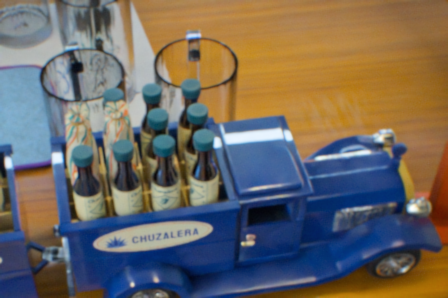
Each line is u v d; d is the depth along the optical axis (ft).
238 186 2.325
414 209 2.464
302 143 3.050
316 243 2.607
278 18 3.537
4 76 3.294
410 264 2.589
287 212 2.481
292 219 2.428
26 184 2.954
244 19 3.539
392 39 3.424
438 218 2.743
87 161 2.145
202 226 2.351
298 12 3.560
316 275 2.556
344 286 2.633
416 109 3.150
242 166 2.372
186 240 2.390
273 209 2.669
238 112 3.167
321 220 2.532
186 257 2.456
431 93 3.206
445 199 2.664
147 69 3.343
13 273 2.376
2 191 2.435
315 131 3.089
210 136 2.172
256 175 2.348
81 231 2.265
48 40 3.480
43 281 2.677
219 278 2.556
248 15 3.556
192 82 2.312
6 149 2.467
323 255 2.586
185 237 2.378
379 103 3.178
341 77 3.281
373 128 3.091
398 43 3.406
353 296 2.609
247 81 3.281
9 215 2.365
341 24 3.498
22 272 2.381
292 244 2.525
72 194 2.497
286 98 3.211
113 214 2.439
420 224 2.530
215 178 2.269
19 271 2.375
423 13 3.530
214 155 2.459
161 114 2.231
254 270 2.572
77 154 2.142
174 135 2.527
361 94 3.213
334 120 3.124
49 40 3.480
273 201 2.331
